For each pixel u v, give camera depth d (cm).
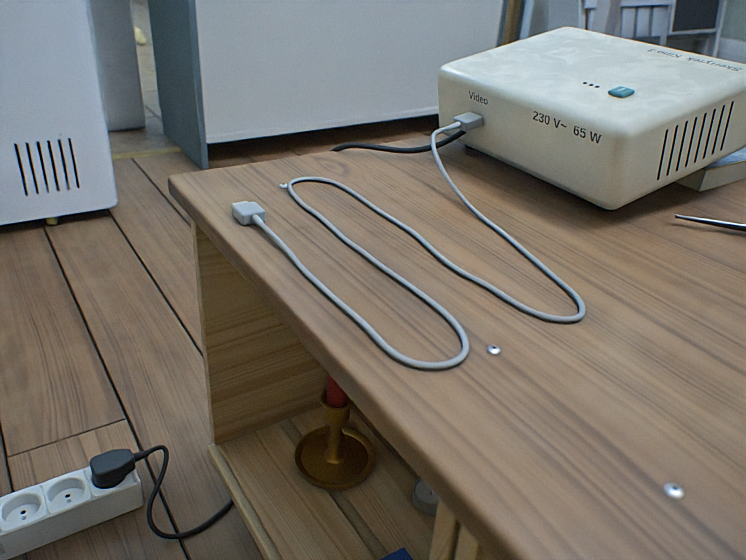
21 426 88.4
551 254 48.7
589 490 28.7
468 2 198.5
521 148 59.2
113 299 117.0
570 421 32.6
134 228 142.2
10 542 69.9
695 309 42.8
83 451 84.9
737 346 39.3
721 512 28.1
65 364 100.3
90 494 73.8
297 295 41.7
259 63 171.6
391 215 53.4
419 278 44.5
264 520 65.4
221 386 70.3
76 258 129.3
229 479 70.8
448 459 29.9
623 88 54.3
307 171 61.2
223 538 74.5
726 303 43.7
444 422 32.1
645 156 51.7
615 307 42.5
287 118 183.3
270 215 52.2
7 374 97.6
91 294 118.1
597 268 47.1
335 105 189.8
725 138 57.0
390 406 32.9
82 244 134.6
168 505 78.1
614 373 36.3
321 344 37.6
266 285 43.2
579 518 27.4
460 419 32.3
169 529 75.2
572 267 47.1
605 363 37.0
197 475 82.4
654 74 57.3
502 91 58.9
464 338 37.8
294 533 64.2
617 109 51.7
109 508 75.2
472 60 65.5
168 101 187.6
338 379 36.5
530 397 34.1
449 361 35.8
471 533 28.3
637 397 34.5
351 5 178.2
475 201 56.9
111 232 140.0
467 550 31.7
